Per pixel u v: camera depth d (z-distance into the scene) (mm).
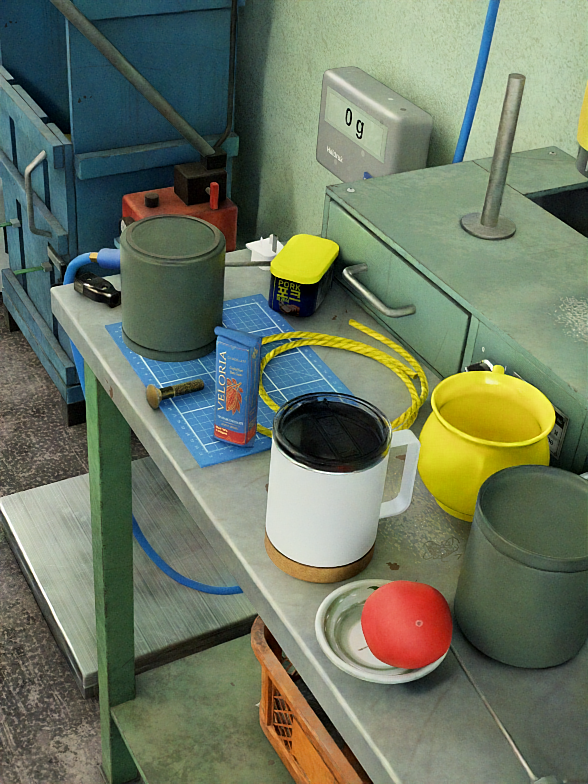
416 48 1654
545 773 734
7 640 1841
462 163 1277
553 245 1128
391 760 733
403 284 1109
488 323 1004
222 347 924
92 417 1248
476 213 1166
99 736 1703
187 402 1031
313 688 805
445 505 918
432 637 743
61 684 1777
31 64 2279
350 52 1813
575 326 1003
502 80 1502
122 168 2010
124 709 1522
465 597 808
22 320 2443
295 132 2036
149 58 1945
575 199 1303
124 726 1499
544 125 1451
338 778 1275
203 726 1509
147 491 2045
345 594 825
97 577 1403
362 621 768
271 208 2193
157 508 2010
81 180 2011
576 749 751
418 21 1635
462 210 1178
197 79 2014
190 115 2047
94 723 1721
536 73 1441
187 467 960
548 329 995
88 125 1958
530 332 989
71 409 2286
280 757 1471
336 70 1697
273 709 1455
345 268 1153
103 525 1326
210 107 2059
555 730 762
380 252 1133
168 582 1864
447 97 1617
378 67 1753
